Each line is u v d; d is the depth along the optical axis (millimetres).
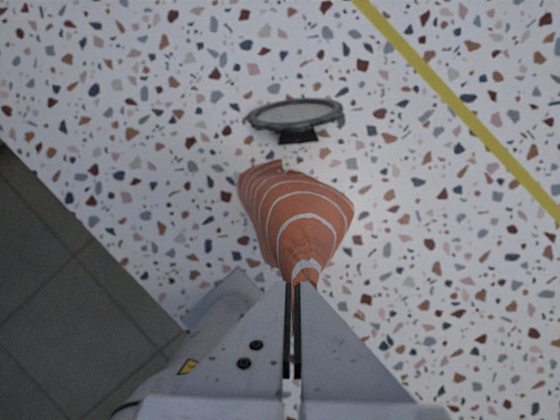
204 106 479
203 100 479
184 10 468
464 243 473
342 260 487
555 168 455
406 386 499
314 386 77
